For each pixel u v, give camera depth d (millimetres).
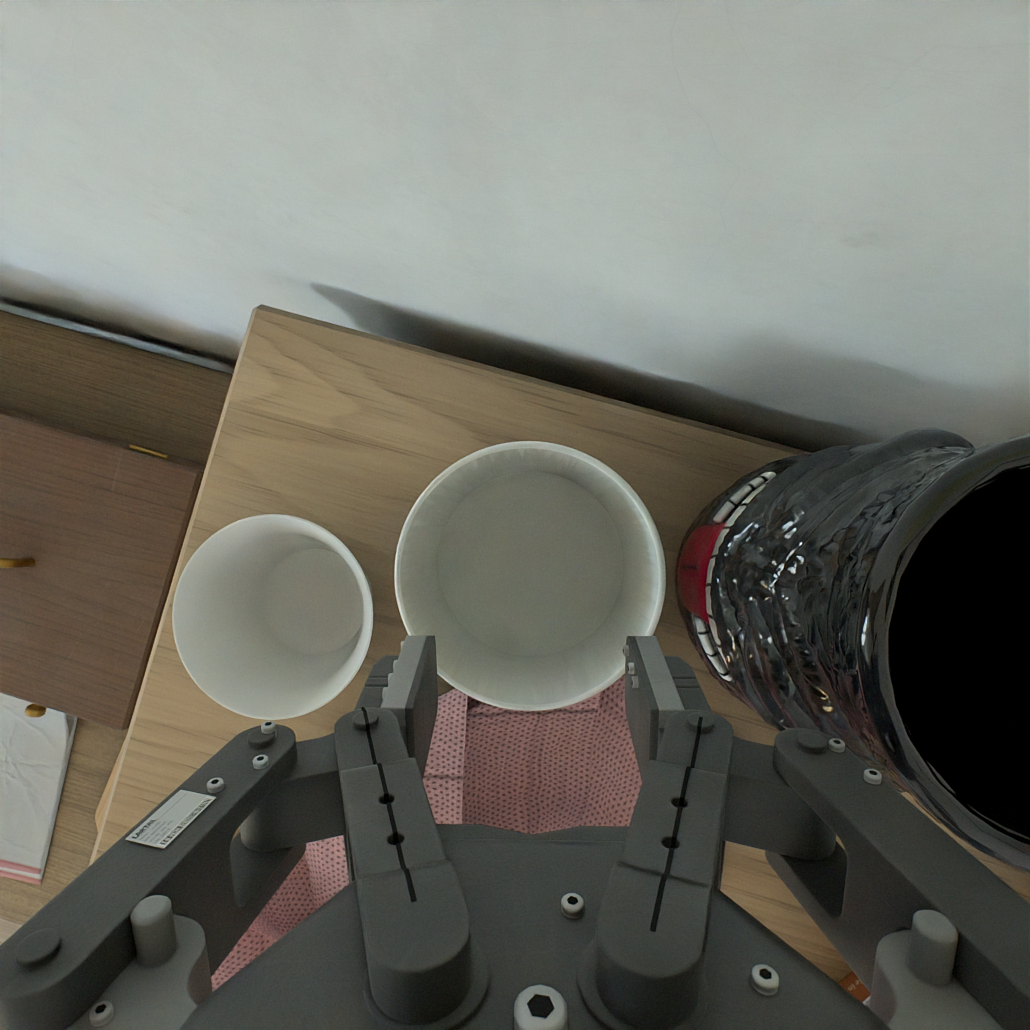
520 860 107
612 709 300
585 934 94
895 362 216
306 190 212
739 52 108
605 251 195
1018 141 110
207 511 314
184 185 238
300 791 133
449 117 149
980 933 92
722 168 139
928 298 169
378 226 225
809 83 110
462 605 291
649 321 242
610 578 288
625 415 306
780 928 295
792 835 130
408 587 228
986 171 119
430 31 123
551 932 94
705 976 88
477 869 105
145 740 312
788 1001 84
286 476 313
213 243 300
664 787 113
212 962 115
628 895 89
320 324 315
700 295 207
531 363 357
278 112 168
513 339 319
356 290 311
